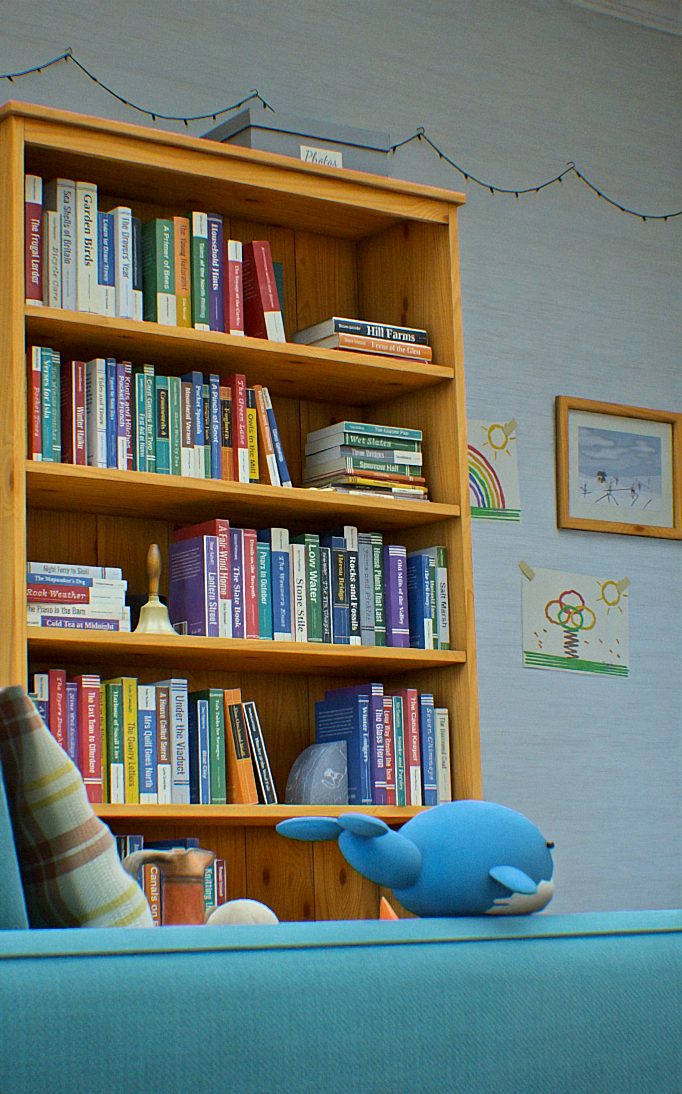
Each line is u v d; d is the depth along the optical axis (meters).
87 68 4.216
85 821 1.816
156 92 4.302
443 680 4.168
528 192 4.844
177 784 3.751
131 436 3.826
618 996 1.874
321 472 4.157
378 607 4.081
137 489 3.815
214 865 3.790
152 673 4.051
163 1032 1.611
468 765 4.091
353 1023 1.709
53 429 3.735
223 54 4.412
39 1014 1.556
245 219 4.327
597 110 5.013
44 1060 1.552
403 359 4.214
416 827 1.862
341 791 4.007
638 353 4.965
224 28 4.424
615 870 4.682
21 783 1.813
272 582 3.948
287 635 3.944
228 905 2.313
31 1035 1.550
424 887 1.839
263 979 1.674
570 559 4.745
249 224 4.342
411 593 4.153
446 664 4.145
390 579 4.088
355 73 4.607
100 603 3.739
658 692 4.836
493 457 4.661
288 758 4.197
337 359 4.053
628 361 4.942
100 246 3.849
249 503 3.974
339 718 4.059
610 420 4.854
